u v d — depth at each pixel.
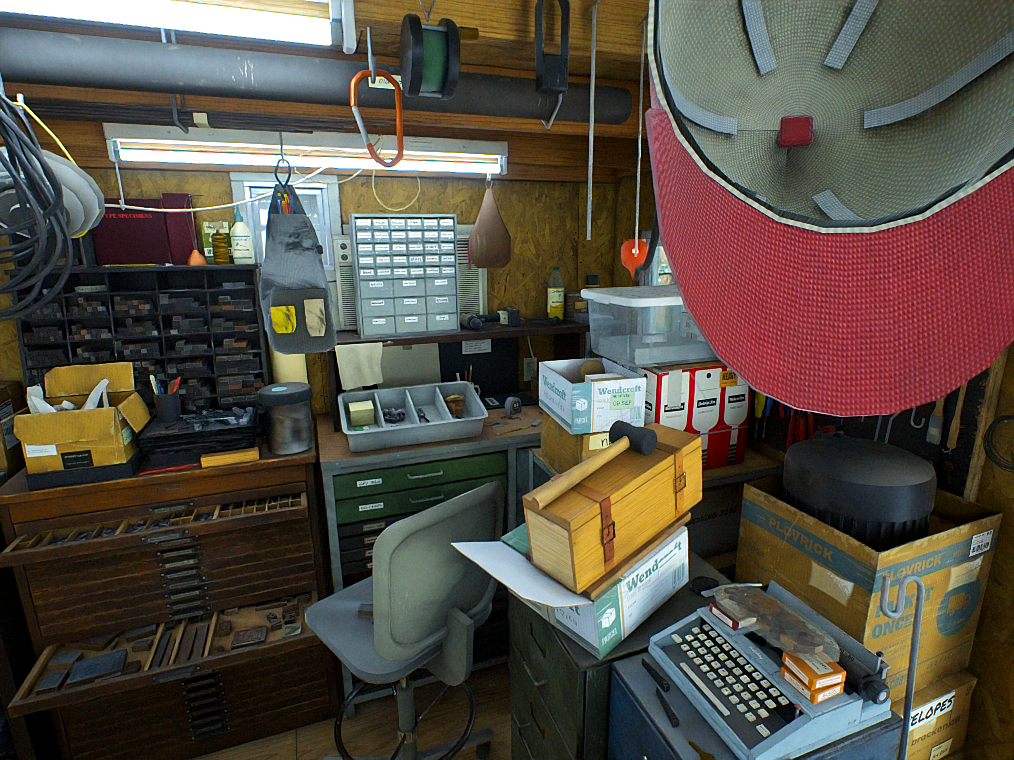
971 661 1.347
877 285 0.215
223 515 1.800
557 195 2.554
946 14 0.272
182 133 1.632
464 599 1.501
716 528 1.833
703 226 0.229
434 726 2.118
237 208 2.017
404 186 2.311
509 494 2.177
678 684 1.023
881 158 0.302
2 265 1.910
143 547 1.775
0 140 1.534
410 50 0.665
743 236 0.227
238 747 2.037
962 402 1.270
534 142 2.057
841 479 1.170
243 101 1.199
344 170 2.183
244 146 1.728
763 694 0.937
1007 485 1.241
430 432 2.015
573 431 1.548
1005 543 1.256
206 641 1.801
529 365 2.679
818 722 0.888
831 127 0.310
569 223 2.606
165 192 2.025
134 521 1.761
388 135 1.830
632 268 0.850
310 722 2.128
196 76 0.717
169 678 1.632
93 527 1.724
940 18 0.275
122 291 1.931
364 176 2.259
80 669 1.657
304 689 2.086
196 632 1.836
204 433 1.785
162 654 1.725
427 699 2.243
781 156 0.330
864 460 1.230
